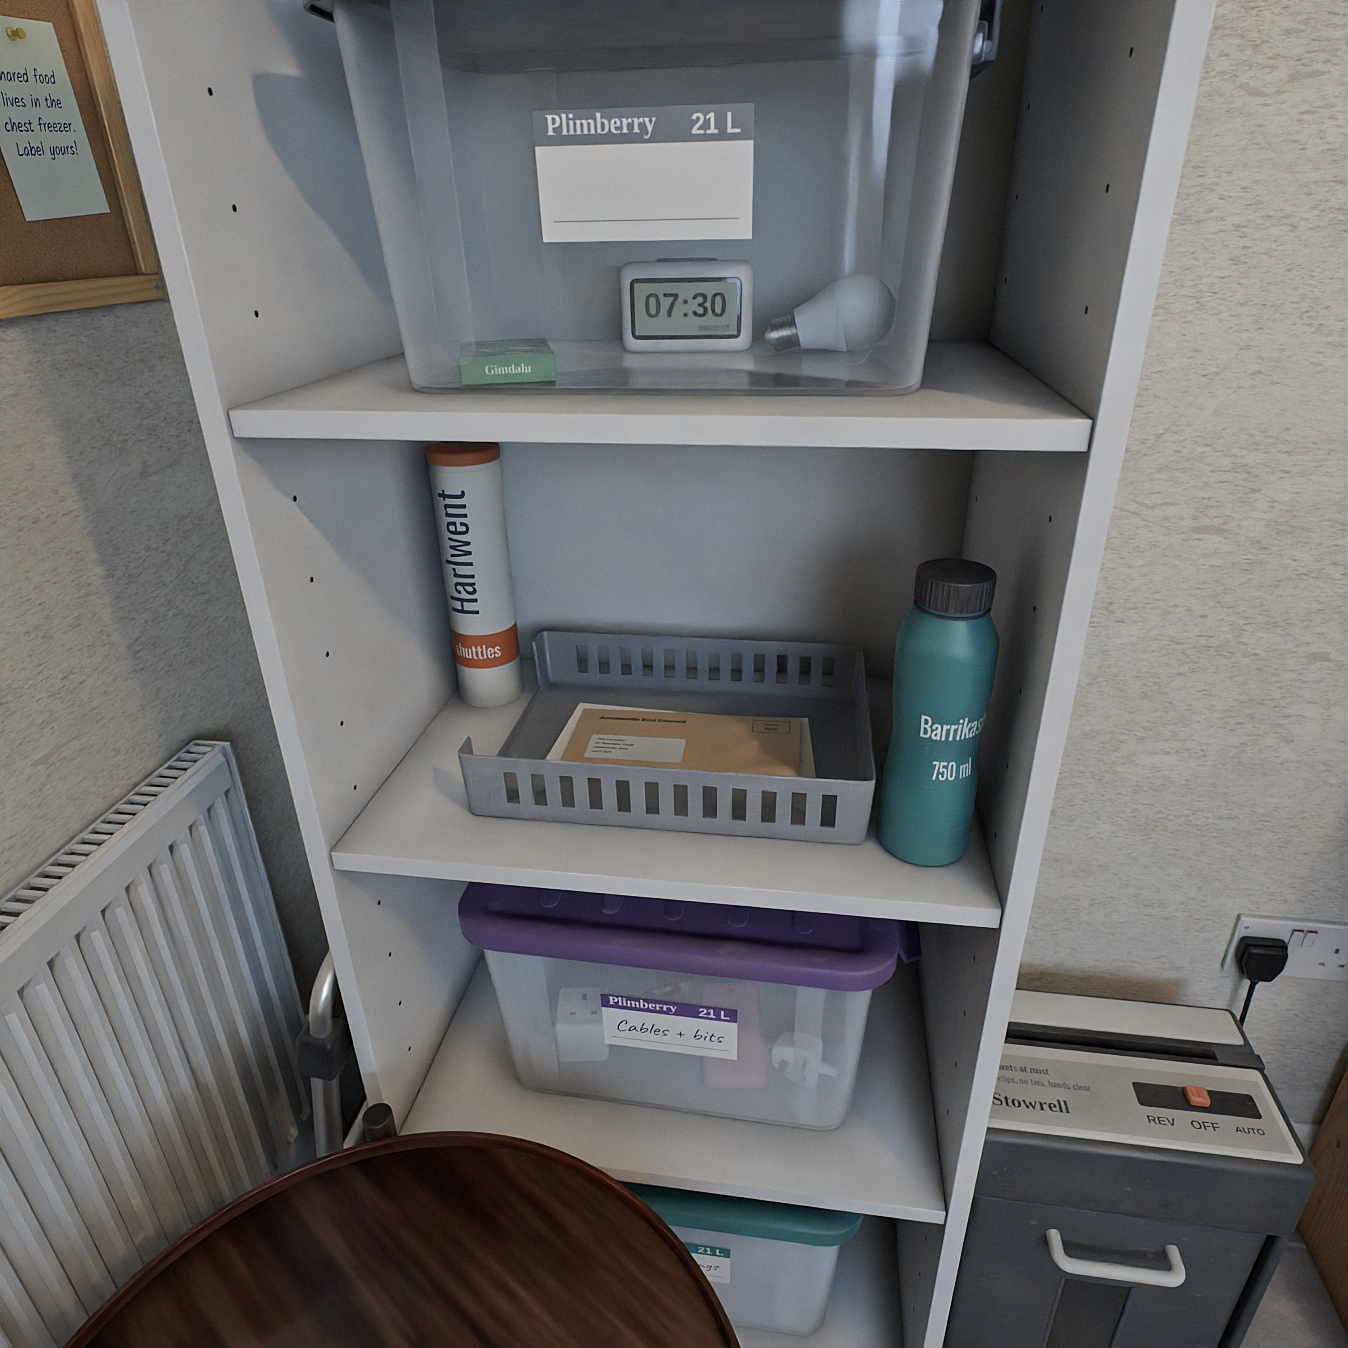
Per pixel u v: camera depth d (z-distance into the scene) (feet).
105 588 2.919
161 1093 3.017
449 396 2.011
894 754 2.274
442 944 3.263
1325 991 3.706
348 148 2.349
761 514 3.095
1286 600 3.034
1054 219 2.035
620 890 2.337
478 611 2.983
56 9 2.589
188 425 3.270
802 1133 2.942
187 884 3.115
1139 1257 3.189
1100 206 1.698
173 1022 3.080
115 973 2.780
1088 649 3.214
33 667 2.661
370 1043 2.737
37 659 2.674
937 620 2.067
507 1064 3.203
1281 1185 2.897
